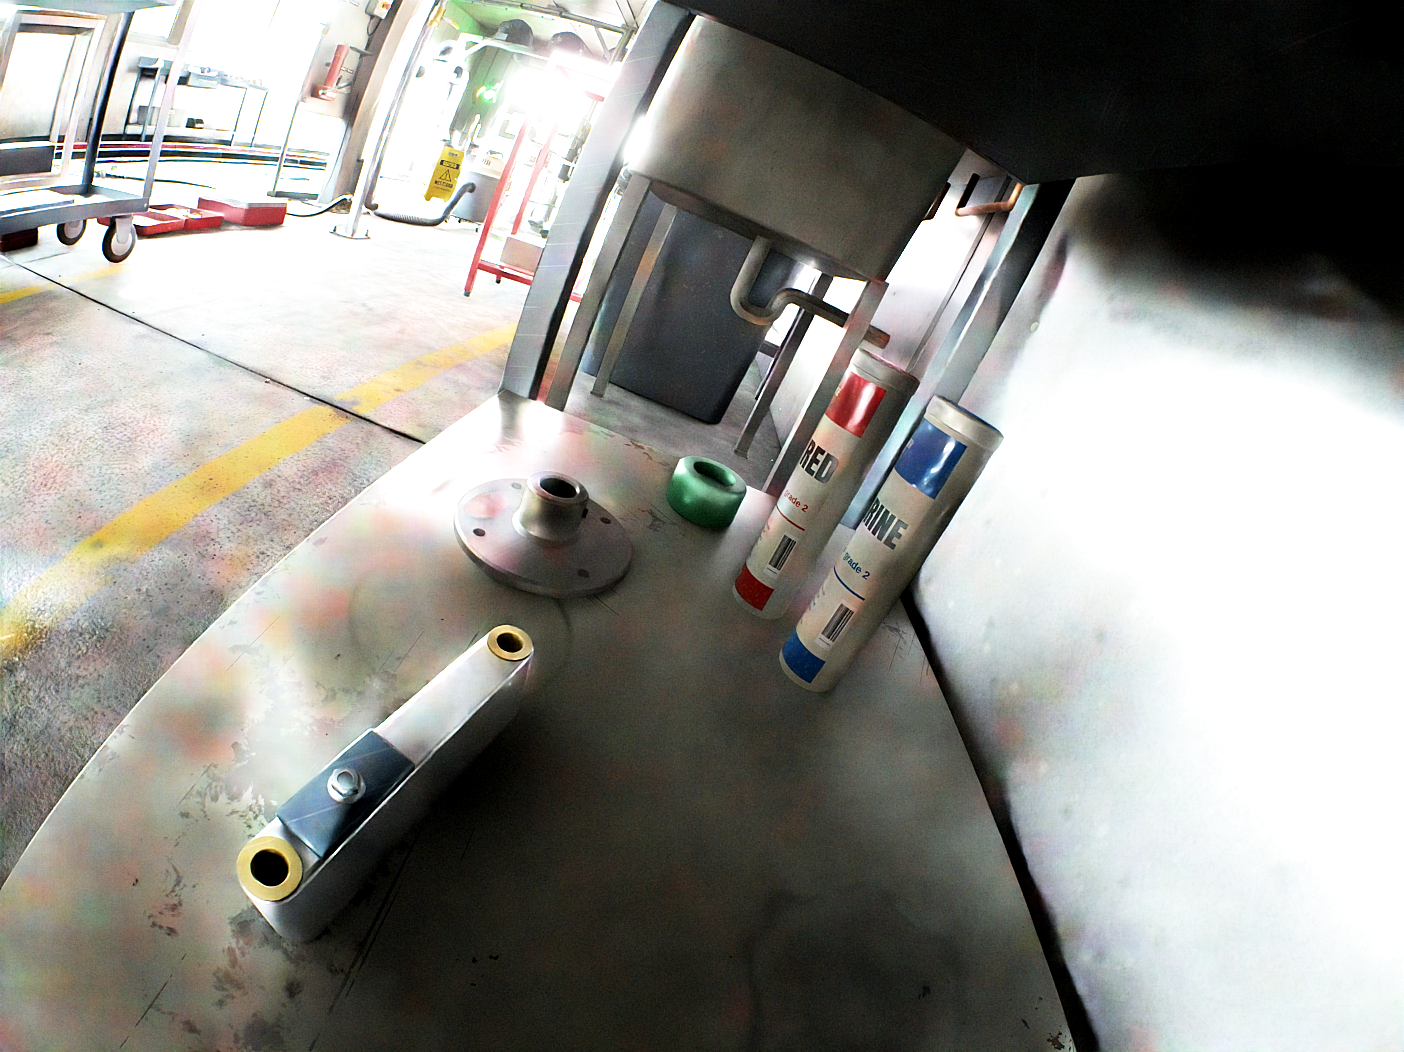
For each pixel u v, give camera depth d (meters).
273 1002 0.096
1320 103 0.126
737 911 0.225
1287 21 0.099
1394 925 0.083
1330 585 0.200
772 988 0.193
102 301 0.604
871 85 0.480
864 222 0.737
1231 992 0.146
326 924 0.132
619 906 0.205
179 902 0.100
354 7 1.557
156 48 2.044
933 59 0.362
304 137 5.292
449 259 2.157
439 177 4.251
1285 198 0.258
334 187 2.244
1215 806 0.224
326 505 0.580
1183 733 0.270
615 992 0.168
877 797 0.332
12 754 0.136
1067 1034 0.194
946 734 0.425
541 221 4.462
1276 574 0.241
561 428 0.615
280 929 0.112
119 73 1.797
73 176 1.127
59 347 0.442
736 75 0.623
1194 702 0.271
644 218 1.269
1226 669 0.256
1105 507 0.415
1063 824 0.329
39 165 0.512
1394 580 0.158
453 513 0.393
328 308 1.101
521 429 0.568
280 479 0.567
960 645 0.545
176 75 0.593
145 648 0.295
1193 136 0.245
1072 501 0.458
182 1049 0.057
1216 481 0.307
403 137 7.698
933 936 0.245
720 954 0.201
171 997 0.070
